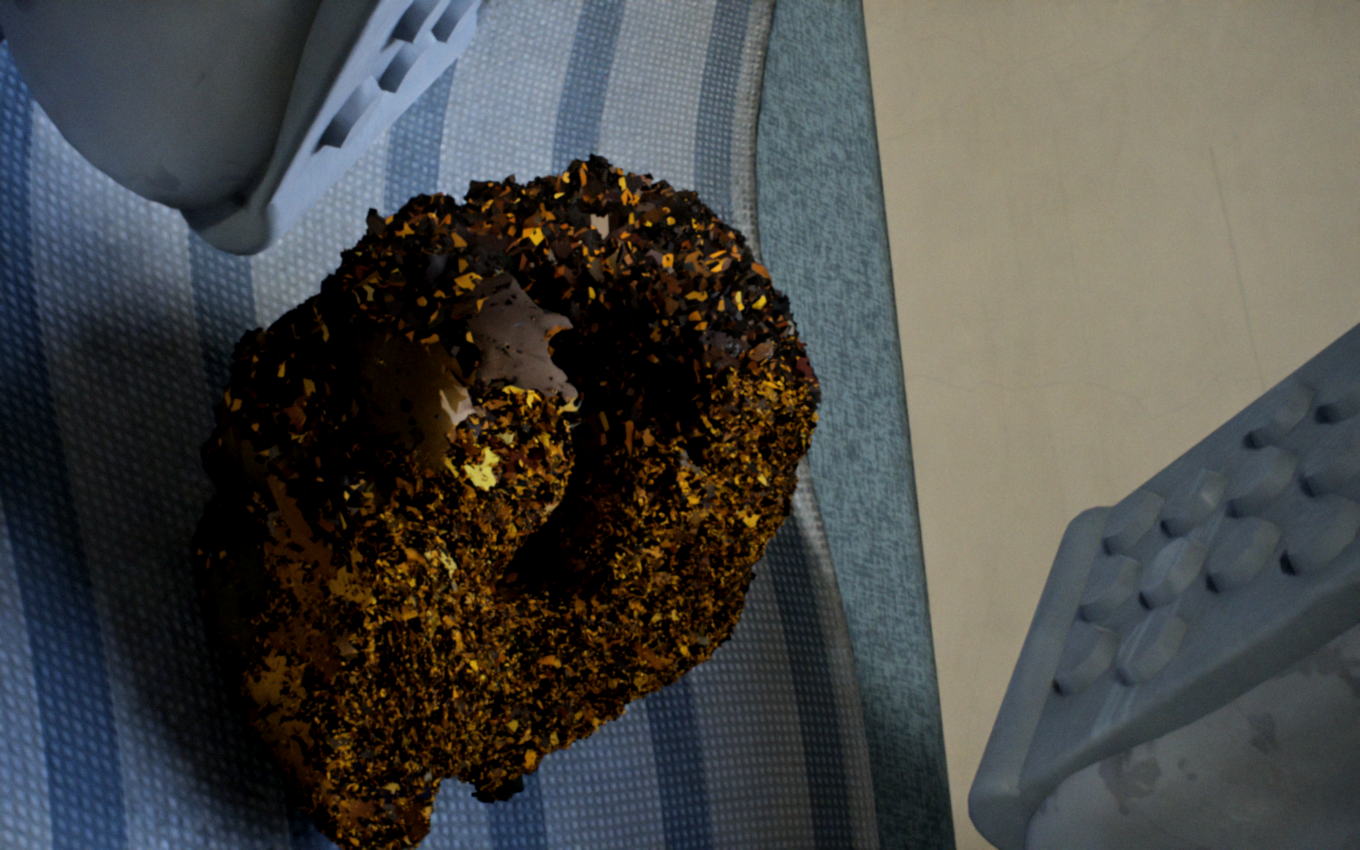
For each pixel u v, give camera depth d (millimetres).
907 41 462
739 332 224
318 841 229
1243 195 383
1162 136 401
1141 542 81
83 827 209
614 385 221
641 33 327
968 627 402
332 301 214
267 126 69
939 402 424
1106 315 399
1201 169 392
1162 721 70
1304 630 65
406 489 202
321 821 216
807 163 350
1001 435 410
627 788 266
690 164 324
